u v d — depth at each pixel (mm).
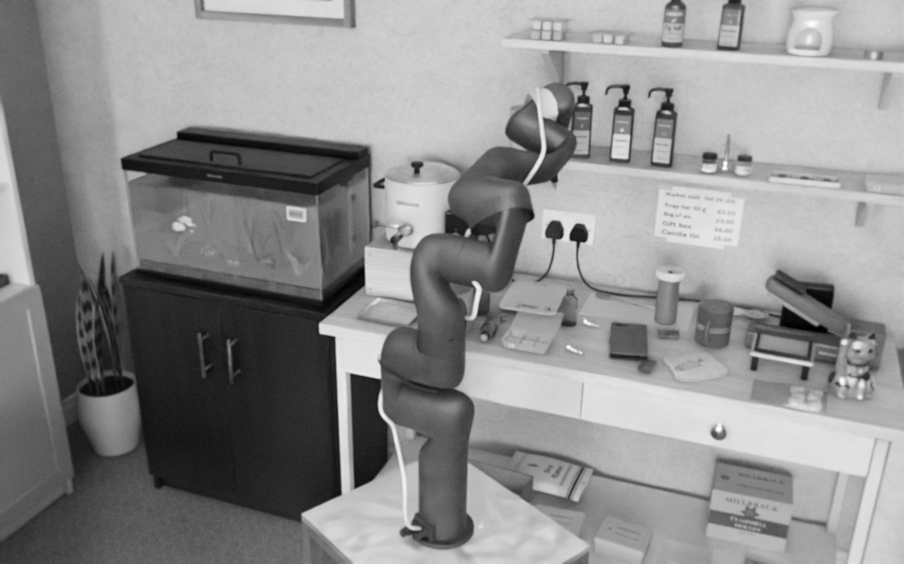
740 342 2107
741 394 1881
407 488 1878
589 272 2436
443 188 2217
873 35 1983
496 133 2389
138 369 2653
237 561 2531
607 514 2453
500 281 1501
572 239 2384
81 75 2823
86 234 3061
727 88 2135
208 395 2587
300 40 2501
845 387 1855
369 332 2138
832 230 2165
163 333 2563
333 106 2538
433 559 1675
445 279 1551
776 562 2278
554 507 2391
